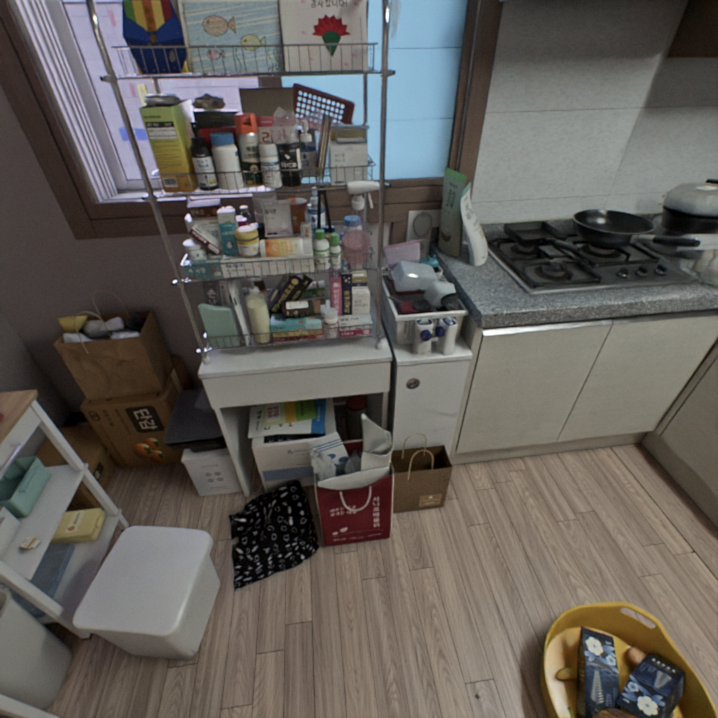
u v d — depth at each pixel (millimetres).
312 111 1060
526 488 1657
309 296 1376
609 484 1666
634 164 1521
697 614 1276
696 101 1407
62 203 1345
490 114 1349
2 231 1394
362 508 1295
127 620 1005
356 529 1391
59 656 1149
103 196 1402
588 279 1270
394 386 1328
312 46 819
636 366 1417
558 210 1600
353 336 1324
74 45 1239
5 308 1573
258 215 1130
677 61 1321
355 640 1234
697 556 1422
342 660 1193
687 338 1360
